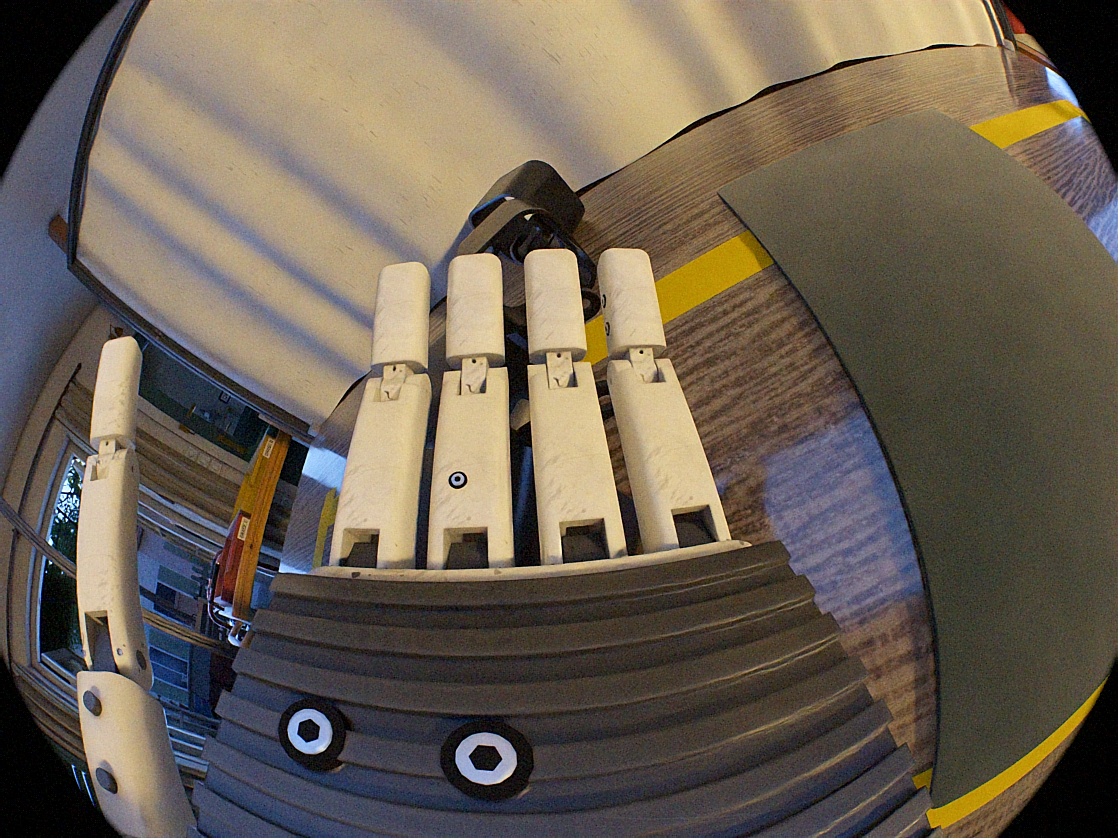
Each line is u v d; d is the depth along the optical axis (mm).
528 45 216
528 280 90
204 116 175
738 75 234
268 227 315
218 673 2187
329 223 342
